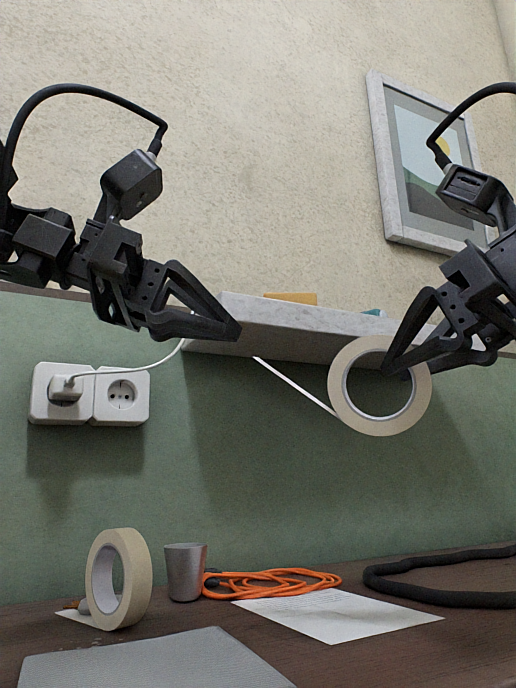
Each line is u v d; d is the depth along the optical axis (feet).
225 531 2.294
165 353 2.400
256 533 2.362
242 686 0.923
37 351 2.127
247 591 1.721
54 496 2.003
